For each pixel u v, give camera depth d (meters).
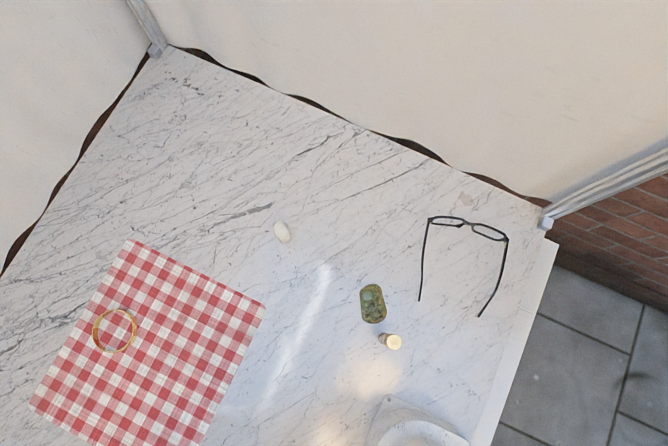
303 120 0.698
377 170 0.677
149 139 0.685
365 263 0.639
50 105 0.590
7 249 0.632
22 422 0.574
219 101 0.705
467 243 0.649
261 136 0.689
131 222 0.649
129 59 0.692
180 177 0.669
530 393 1.419
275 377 0.595
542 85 0.425
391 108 0.606
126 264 0.631
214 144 0.685
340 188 0.668
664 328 1.480
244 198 0.662
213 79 0.715
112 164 0.673
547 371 1.438
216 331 0.609
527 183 0.629
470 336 0.613
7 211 0.588
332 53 0.550
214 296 0.621
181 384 0.589
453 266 0.639
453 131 0.600
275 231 0.564
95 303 0.616
